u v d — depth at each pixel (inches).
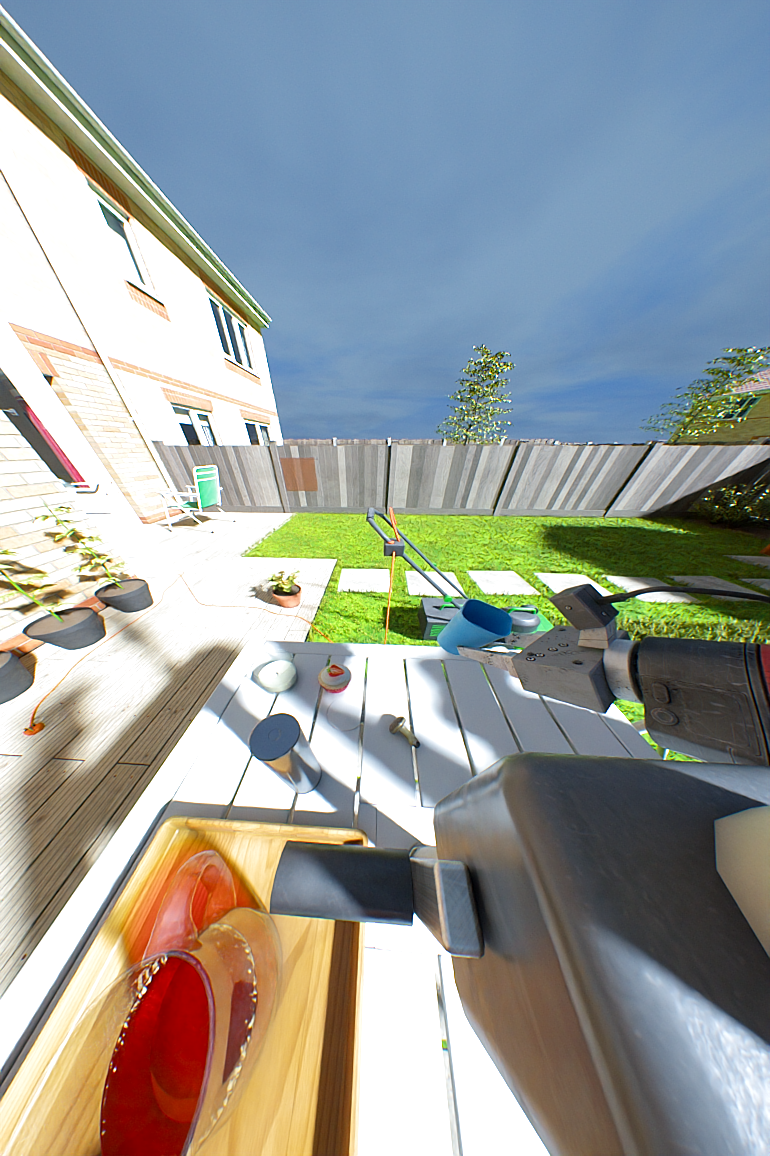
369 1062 7.96
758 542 119.06
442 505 162.16
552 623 63.55
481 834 2.55
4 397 126.04
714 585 81.46
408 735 16.54
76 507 62.02
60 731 39.37
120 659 52.78
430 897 2.76
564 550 107.41
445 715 18.29
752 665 5.96
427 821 13.08
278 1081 7.62
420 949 9.75
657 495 150.30
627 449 134.87
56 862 26.94
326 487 157.95
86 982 8.81
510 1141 7.05
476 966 2.53
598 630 8.43
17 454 51.57
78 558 62.91
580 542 118.86
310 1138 6.99
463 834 3.01
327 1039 8.16
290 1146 6.91
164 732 39.25
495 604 71.50
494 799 2.32
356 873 3.87
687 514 156.84
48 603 57.50
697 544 116.52
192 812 13.41
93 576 66.54
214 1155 6.82
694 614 66.57
